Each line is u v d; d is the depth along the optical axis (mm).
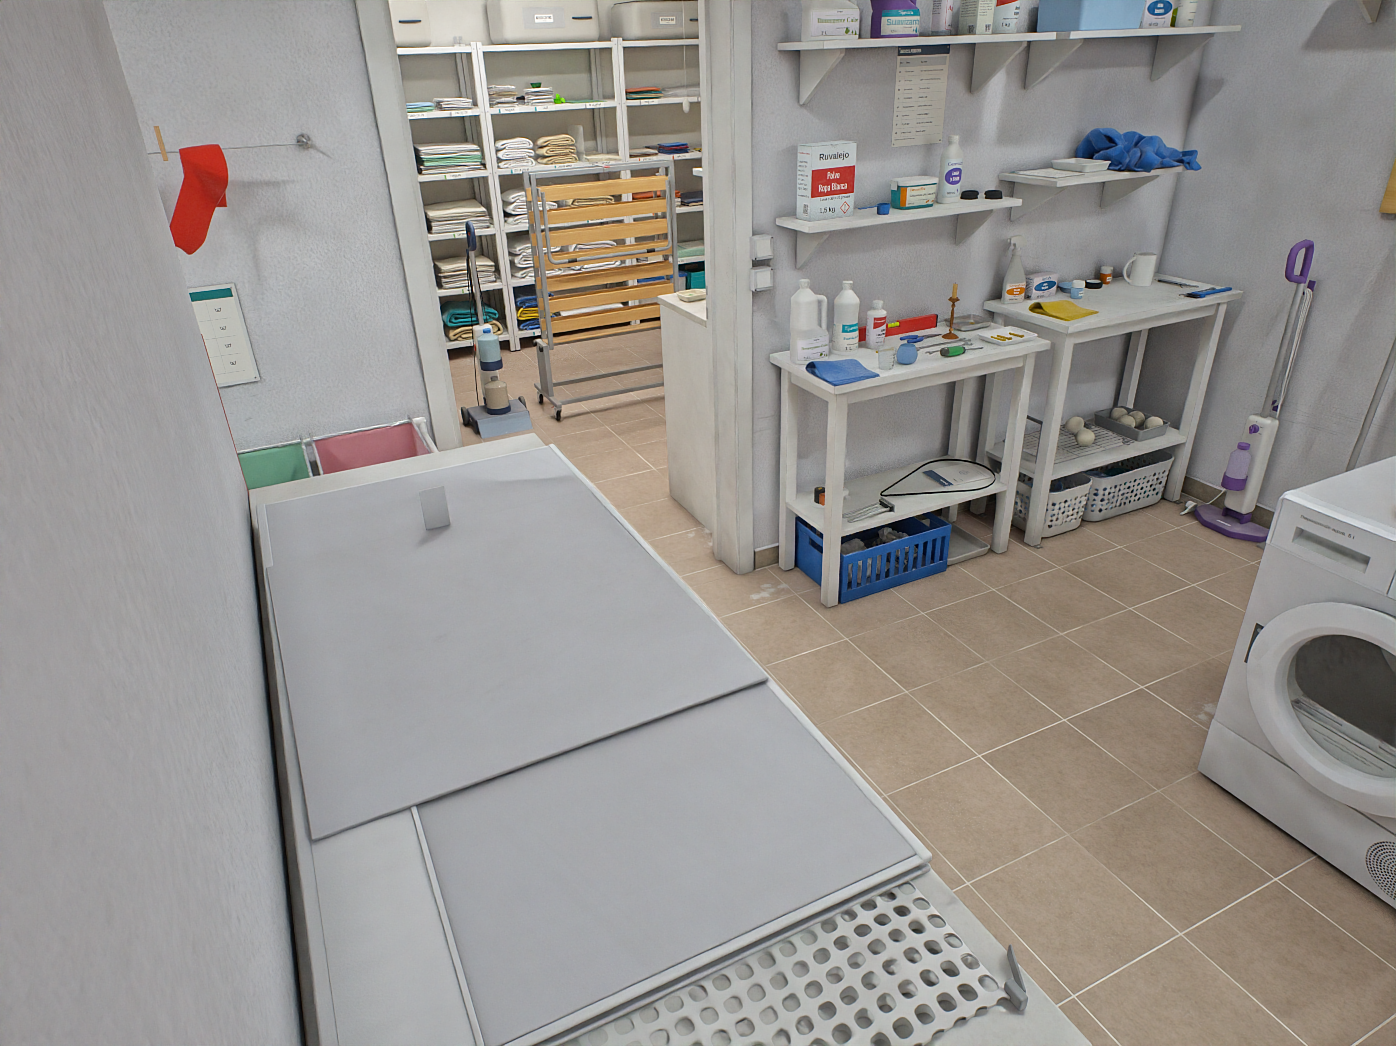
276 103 2182
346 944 466
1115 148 3150
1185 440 3715
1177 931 2010
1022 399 3214
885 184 3031
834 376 2842
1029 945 1990
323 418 2531
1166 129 3488
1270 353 3444
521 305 6149
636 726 610
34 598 217
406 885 498
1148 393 3970
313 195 2297
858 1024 438
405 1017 430
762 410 3185
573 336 4976
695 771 571
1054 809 2338
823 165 2755
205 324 2303
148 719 298
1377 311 3081
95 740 236
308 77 2190
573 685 644
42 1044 161
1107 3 2855
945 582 3339
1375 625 1880
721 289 3009
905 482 3421
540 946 464
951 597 3247
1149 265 3503
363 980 447
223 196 2163
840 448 2932
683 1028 440
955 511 3733
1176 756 2495
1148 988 1892
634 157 6015
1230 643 2947
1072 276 3586
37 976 166
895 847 514
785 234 2940
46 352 288
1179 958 1951
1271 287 3383
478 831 533
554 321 4846
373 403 2576
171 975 250
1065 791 2393
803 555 3404
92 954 196
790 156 2836
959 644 2992
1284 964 1931
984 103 3074
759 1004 447
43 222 333
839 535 3089
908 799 2386
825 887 491
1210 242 3556
